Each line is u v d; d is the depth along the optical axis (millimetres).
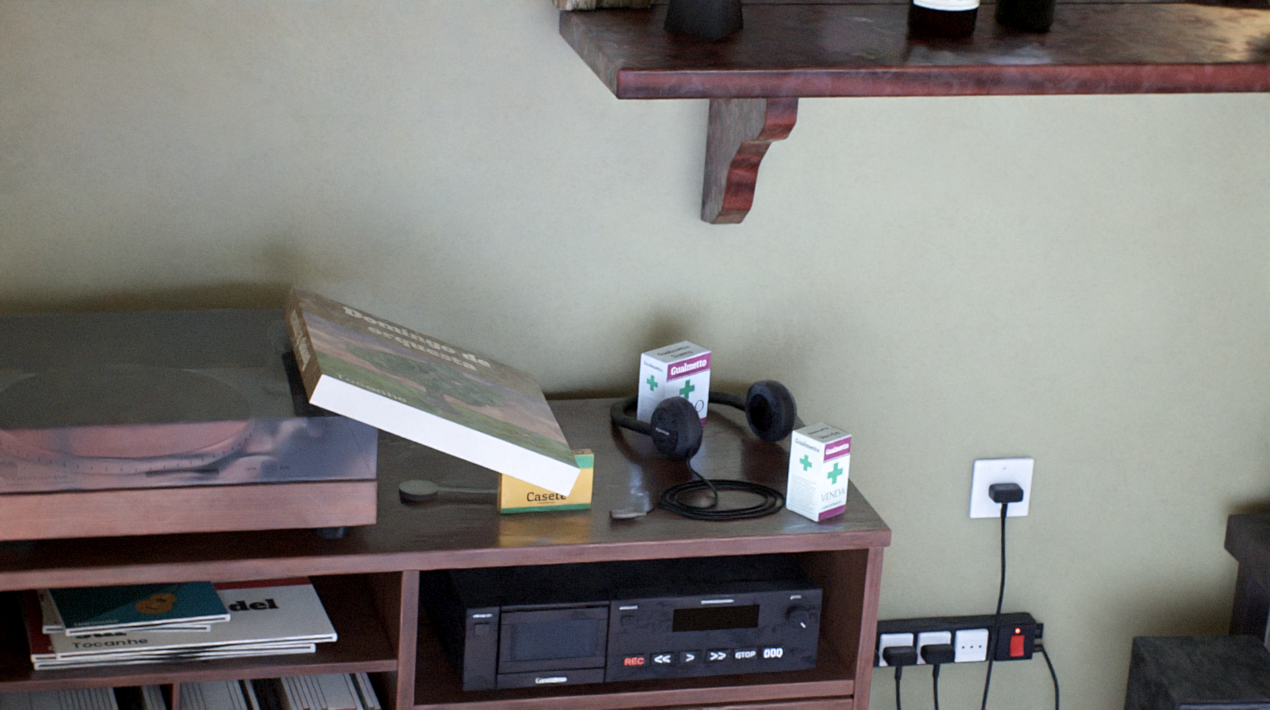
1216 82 3997
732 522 3852
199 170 4011
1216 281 4433
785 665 3914
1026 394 4420
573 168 4136
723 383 4298
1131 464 4502
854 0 4168
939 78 3901
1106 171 4330
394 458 3970
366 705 3813
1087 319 4403
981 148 4271
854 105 4203
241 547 3695
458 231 4126
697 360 4090
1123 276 4393
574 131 4118
